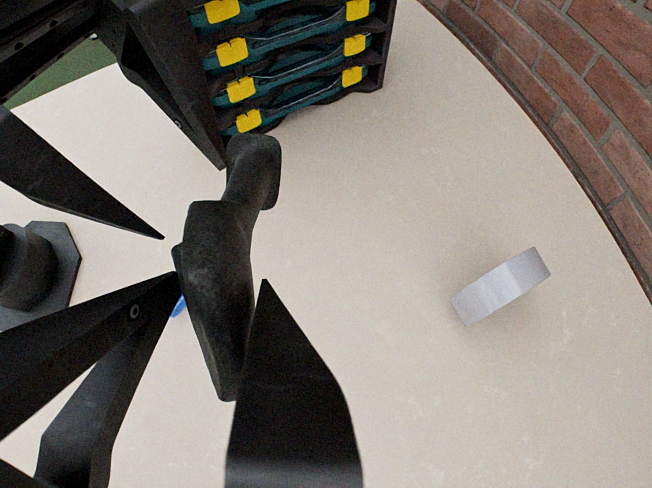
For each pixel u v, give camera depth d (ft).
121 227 0.405
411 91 2.143
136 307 0.291
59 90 2.202
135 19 0.338
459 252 1.695
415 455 1.324
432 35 2.426
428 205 1.799
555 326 1.543
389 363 1.482
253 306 0.369
